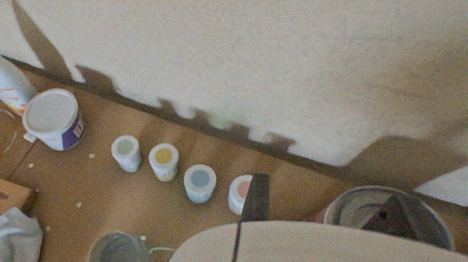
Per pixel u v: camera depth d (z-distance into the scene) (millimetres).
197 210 454
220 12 316
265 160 467
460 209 402
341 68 303
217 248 52
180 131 524
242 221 82
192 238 62
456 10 227
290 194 436
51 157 557
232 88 410
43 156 562
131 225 465
